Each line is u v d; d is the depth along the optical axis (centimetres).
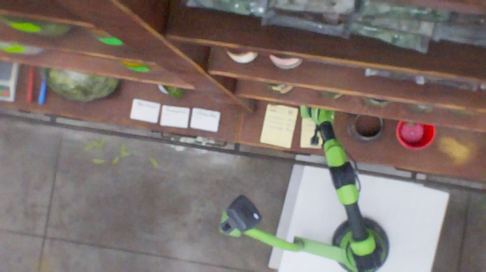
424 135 211.4
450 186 212.8
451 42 82.6
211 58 119.7
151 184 311.2
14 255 315.1
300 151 216.4
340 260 203.6
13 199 316.2
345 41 83.7
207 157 309.5
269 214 306.2
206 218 308.5
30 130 316.9
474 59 82.3
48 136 316.1
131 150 312.6
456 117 155.2
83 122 315.0
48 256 313.8
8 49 151.9
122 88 221.9
